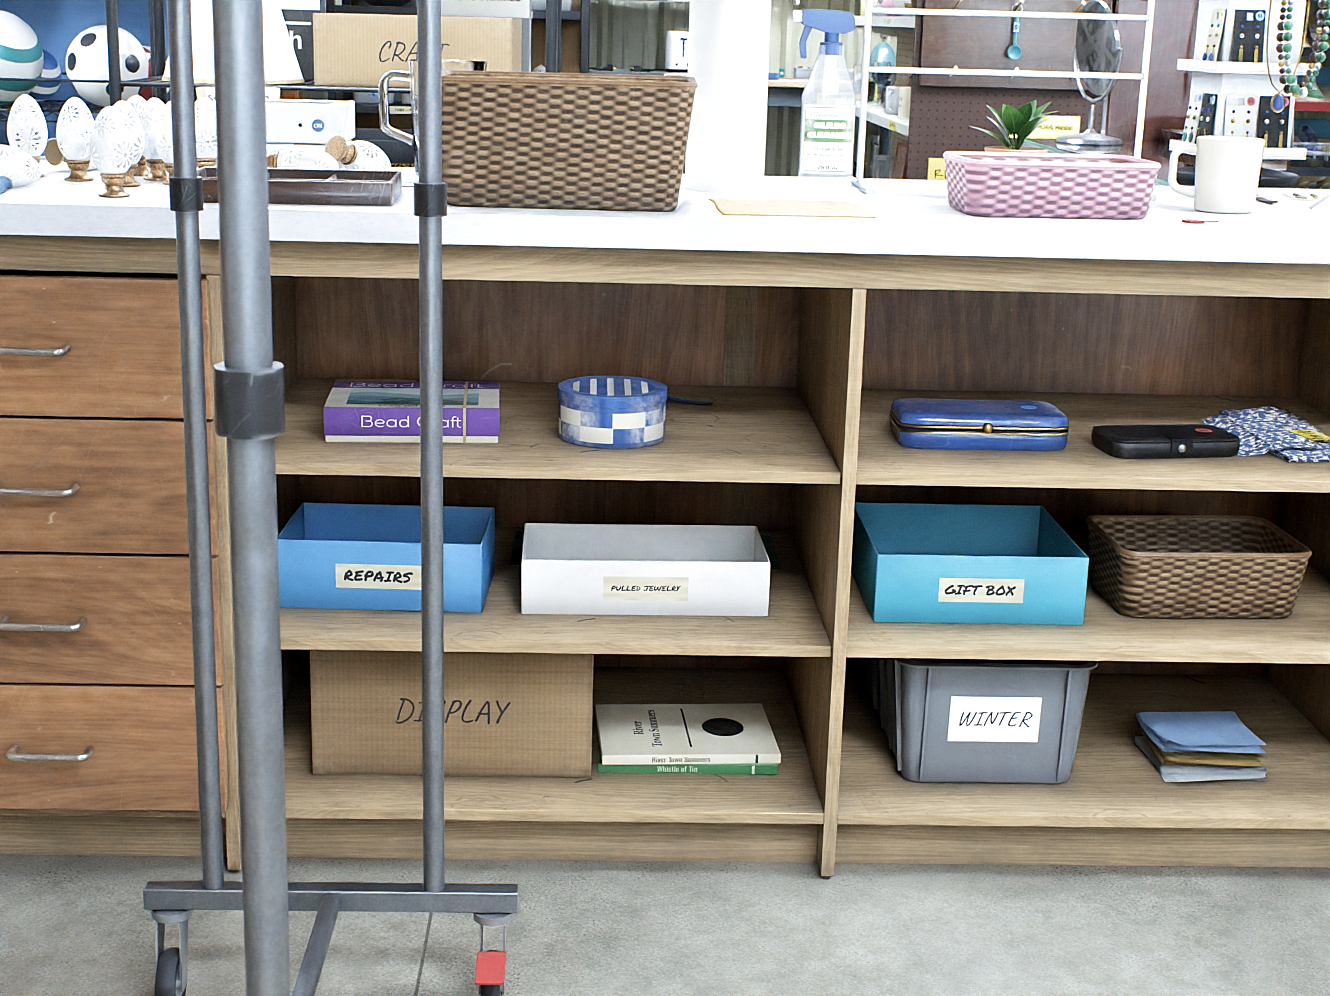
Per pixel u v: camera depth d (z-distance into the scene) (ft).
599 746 8.785
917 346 9.605
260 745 3.188
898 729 8.584
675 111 7.457
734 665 10.028
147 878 8.142
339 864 8.326
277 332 8.917
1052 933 7.869
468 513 8.913
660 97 7.435
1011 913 8.036
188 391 6.476
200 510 6.591
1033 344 9.622
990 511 9.211
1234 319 9.620
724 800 8.335
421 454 6.582
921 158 18.440
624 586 8.348
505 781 8.476
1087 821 8.274
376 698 8.400
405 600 8.349
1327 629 8.451
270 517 3.100
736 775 8.613
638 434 8.168
